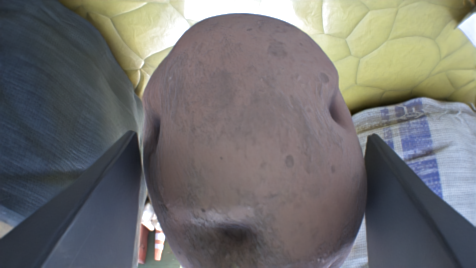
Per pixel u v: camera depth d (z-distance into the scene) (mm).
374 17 324
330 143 70
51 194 246
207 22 82
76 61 298
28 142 235
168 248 3873
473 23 300
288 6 324
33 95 244
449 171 338
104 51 338
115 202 79
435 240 53
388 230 75
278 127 66
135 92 460
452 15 300
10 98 232
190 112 70
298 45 76
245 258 73
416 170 357
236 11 335
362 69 392
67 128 277
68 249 57
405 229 66
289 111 68
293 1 319
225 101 68
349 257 363
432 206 60
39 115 247
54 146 258
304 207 67
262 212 68
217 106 68
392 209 73
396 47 355
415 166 360
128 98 398
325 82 74
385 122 410
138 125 407
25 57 246
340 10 321
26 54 247
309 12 329
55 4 295
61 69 277
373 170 86
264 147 66
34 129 243
